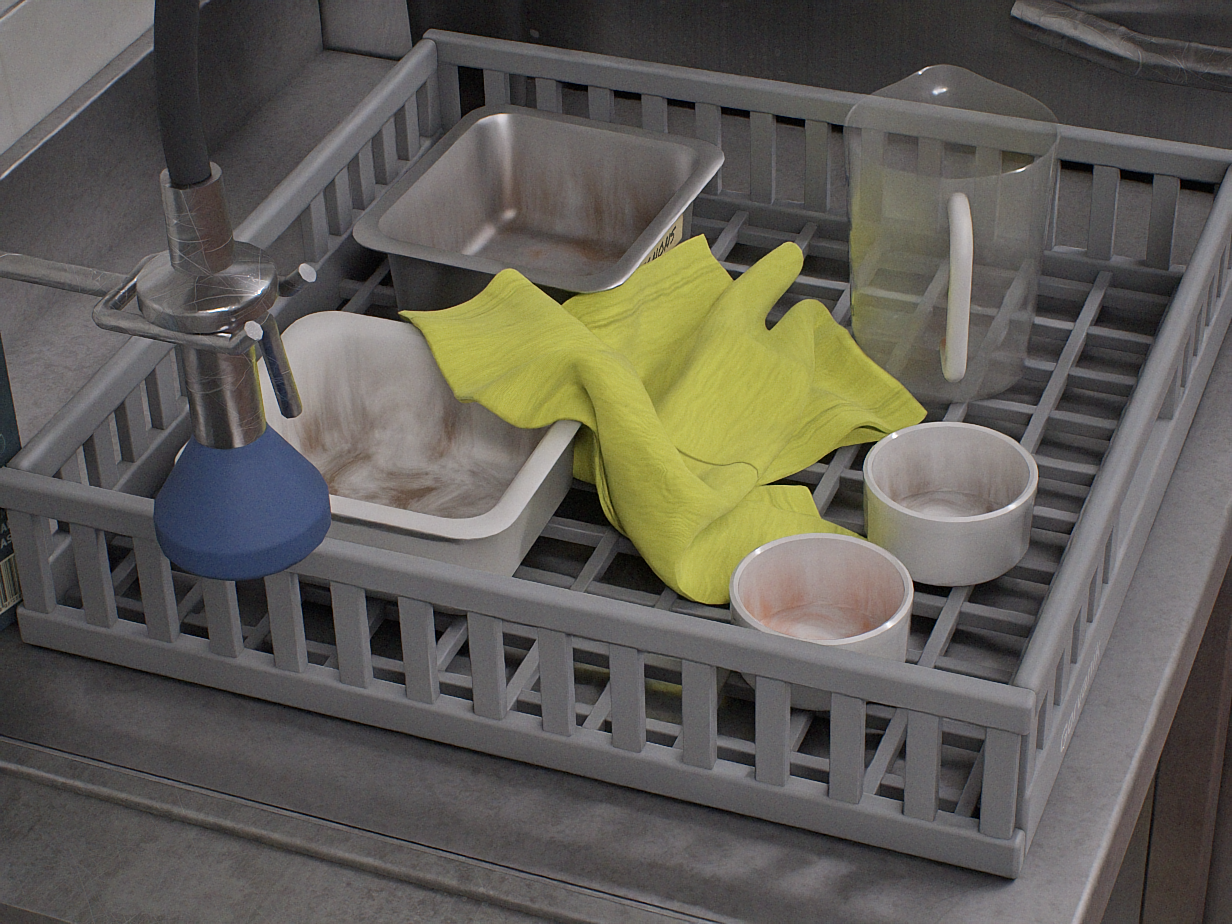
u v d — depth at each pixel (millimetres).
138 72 1646
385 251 1486
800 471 1427
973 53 1691
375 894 1197
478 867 1201
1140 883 2011
